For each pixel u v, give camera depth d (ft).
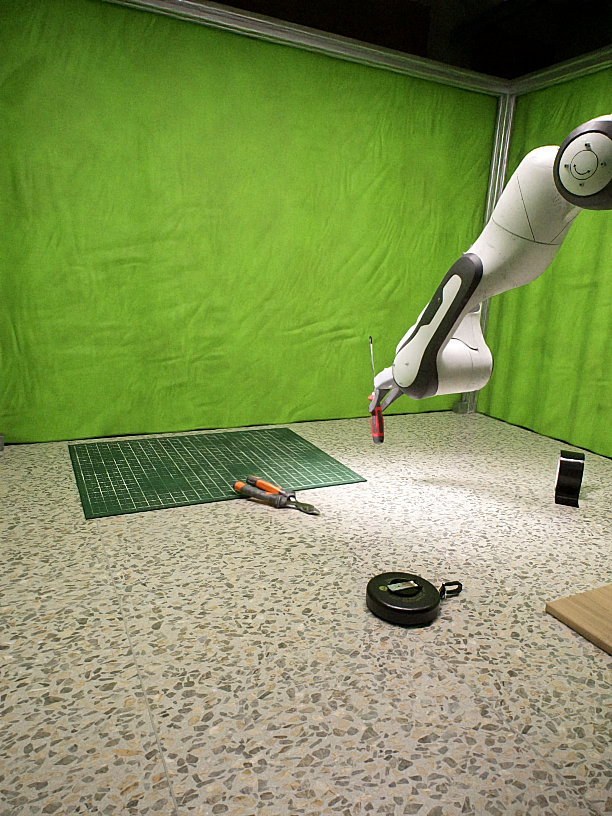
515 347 6.030
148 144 4.519
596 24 7.935
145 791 1.662
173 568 2.873
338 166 5.282
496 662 2.302
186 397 5.149
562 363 5.514
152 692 2.042
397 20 7.324
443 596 2.754
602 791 1.745
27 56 4.030
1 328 4.399
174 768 1.742
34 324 4.456
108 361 4.809
